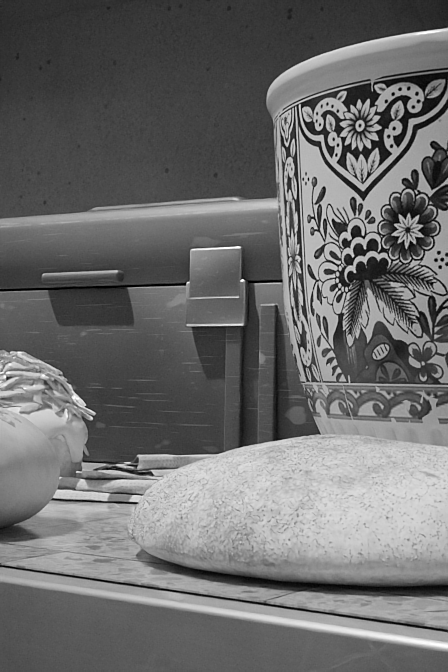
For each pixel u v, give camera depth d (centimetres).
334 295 51.5
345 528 32.6
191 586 33.0
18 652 34.4
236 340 75.1
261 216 74.9
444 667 26.9
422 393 49.2
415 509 33.1
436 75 47.7
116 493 55.9
